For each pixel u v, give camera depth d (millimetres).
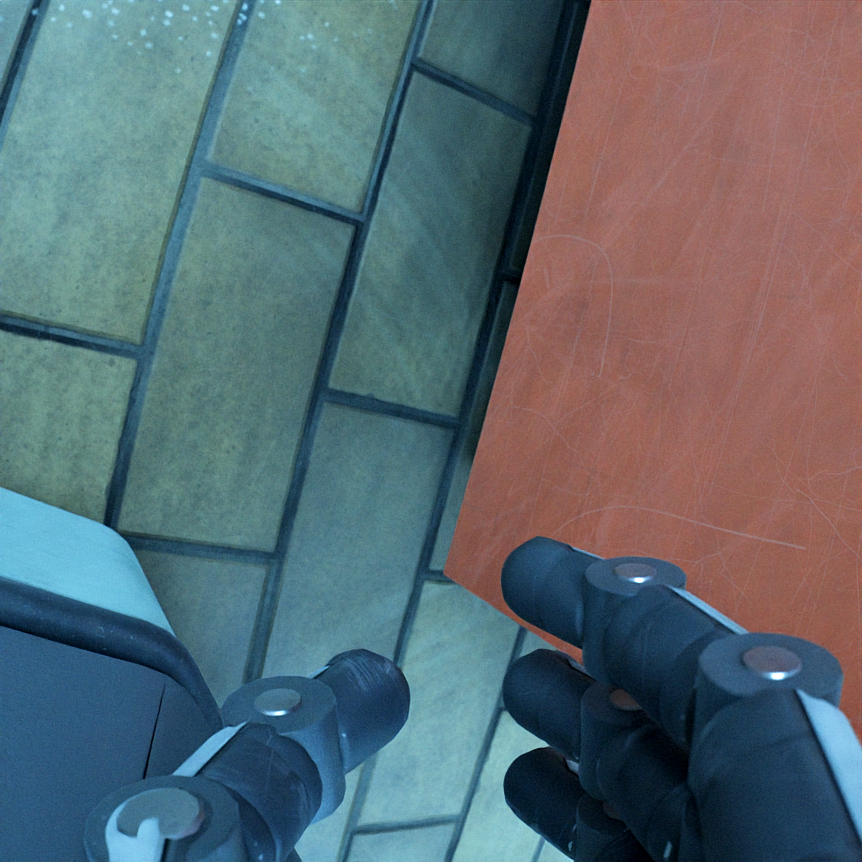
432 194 450
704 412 262
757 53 263
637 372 292
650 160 305
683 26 299
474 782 563
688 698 88
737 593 236
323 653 471
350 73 409
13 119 326
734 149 268
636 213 307
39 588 223
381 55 415
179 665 234
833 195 229
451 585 512
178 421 399
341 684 130
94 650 218
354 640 481
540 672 134
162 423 394
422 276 457
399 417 467
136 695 208
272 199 401
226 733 113
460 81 444
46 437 364
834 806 57
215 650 433
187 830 88
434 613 510
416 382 469
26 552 246
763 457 238
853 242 221
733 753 71
